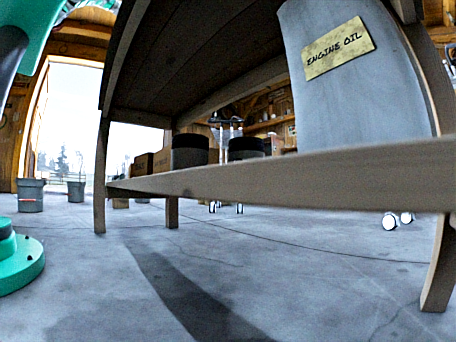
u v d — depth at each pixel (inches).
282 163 2.79
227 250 30.15
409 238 23.57
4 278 7.20
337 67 5.91
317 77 6.93
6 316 4.63
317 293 14.75
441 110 6.91
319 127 7.04
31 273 11.16
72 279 14.36
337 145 6.26
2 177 80.66
